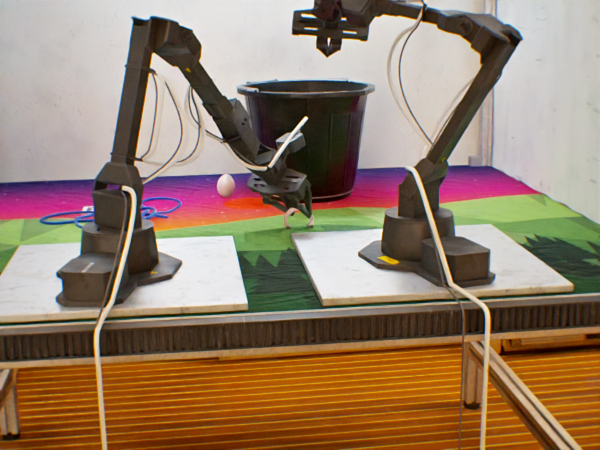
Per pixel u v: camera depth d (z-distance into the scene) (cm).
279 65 252.1
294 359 317.8
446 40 256.4
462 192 228.5
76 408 281.8
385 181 243.3
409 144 261.8
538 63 224.4
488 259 151.8
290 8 249.0
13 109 245.9
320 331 143.3
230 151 178.7
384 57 255.6
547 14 217.8
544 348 323.1
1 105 245.2
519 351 321.2
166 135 252.4
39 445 258.3
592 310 148.0
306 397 287.5
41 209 217.1
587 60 197.6
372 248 171.1
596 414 271.7
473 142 264.0
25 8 240.8
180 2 245.1
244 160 181.8
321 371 307.3
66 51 244.3
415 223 161.2
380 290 149.7
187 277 158.2
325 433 263.5
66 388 296.4
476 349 264.5
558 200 216.7
